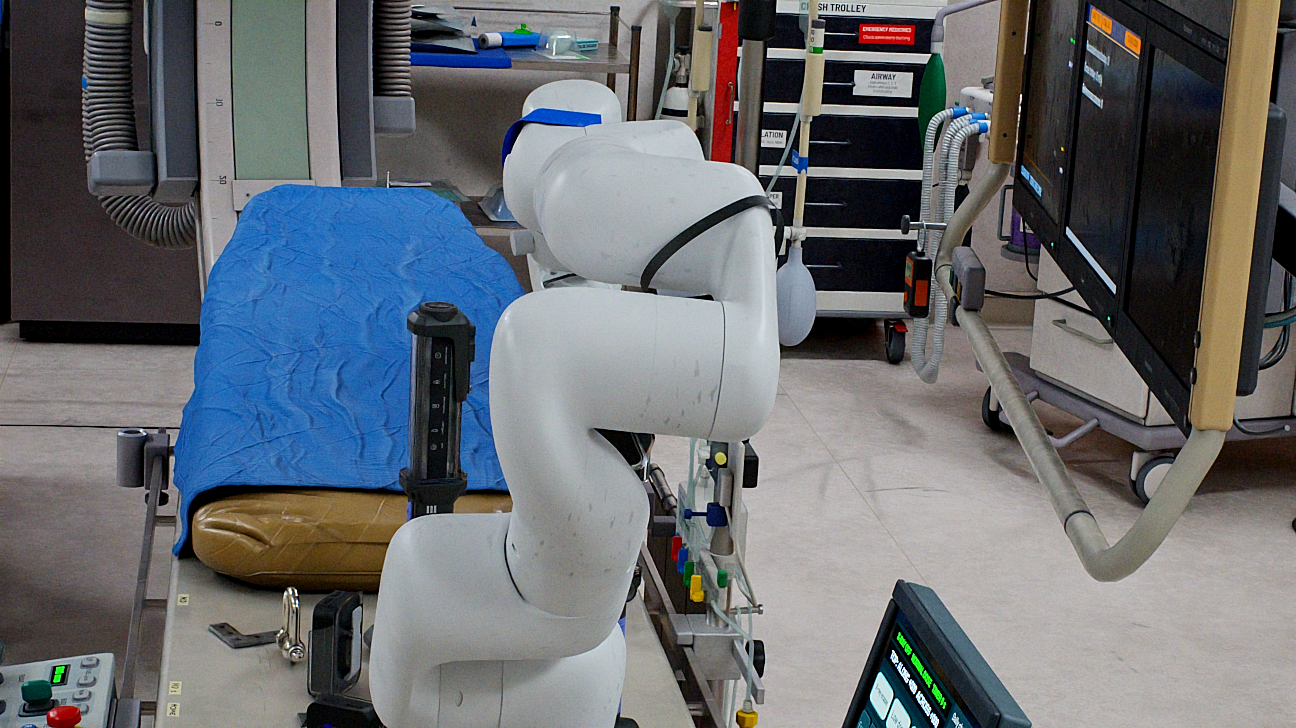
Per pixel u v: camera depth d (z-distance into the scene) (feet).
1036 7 12.246
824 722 15.070
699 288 5.394
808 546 18.268
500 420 5.070
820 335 24.560
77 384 21.332
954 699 6.323
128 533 17.678
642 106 23.585
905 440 21.124
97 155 16.297
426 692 5.642
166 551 17.358
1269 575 18.216
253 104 16.418
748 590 8.617
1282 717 15.557
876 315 23.433
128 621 16.022
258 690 7.990
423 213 14.141
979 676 6.286
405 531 5.470
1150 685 15.961
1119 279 9.826
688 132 6.019
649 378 5.067
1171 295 8.947
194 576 8.978
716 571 8.614
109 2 16.298
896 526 18.842
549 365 5.036
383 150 23.340
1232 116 7.730
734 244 5.288
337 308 11.829
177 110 16.326
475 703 5.697
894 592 6.935
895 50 22.886
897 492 19.679
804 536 18.487
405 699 5.606
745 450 8.609
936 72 21.451
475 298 12.206
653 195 5.300
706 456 8.351
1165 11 9.246
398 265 12.787
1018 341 24.786
